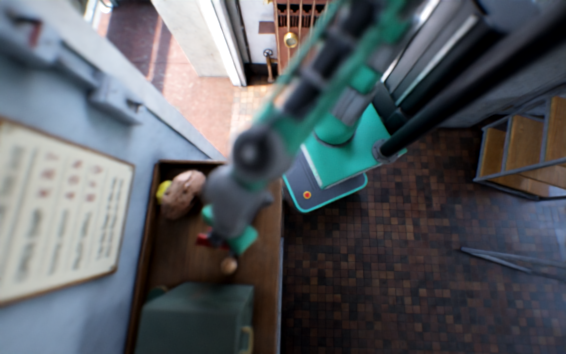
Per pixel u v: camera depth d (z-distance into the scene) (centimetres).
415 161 162.2
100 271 44.0
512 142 137.8
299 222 153.9
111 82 42.3
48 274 34.5
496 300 142.0
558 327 138.4
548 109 121.6
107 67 44.8
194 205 62.2
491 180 152.5
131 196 53.4
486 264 146.7
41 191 33.3
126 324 52.7
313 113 23.9
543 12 23.8
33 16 29.4
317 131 67.1
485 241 149.8
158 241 60.2
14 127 29.8
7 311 30.3
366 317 140.8
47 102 34.6
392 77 59.8
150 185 60.5
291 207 156.2
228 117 171.5
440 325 139.4
